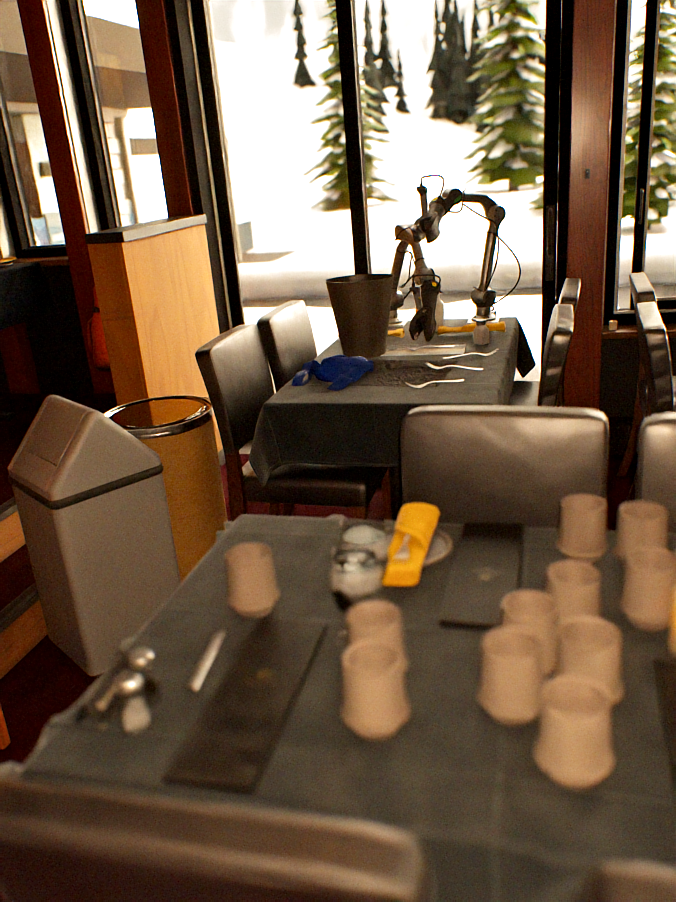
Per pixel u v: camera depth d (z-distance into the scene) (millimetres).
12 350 4517
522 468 1739
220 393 2636
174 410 2956
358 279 3121
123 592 2504
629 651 1200
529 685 1038
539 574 1433
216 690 1174
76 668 2575
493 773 991
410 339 3299
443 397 2495
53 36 3832
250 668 1217
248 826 711
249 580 1340
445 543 1549
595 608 1202
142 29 3677
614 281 3652
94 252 3249
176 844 701
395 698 1043
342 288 2959
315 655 1252
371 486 2685
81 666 2540
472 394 2499
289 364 3127
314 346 3441
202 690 1196
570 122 3344
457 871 923
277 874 672
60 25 3883
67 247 4187
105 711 1147
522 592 1177
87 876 746
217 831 710
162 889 725
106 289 3296
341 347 3267
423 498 1831
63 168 4032
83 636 2451
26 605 2652
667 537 1523
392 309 3569
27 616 2677
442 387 2600
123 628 2533
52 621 2638
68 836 723
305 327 3349
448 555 1504
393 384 2678
